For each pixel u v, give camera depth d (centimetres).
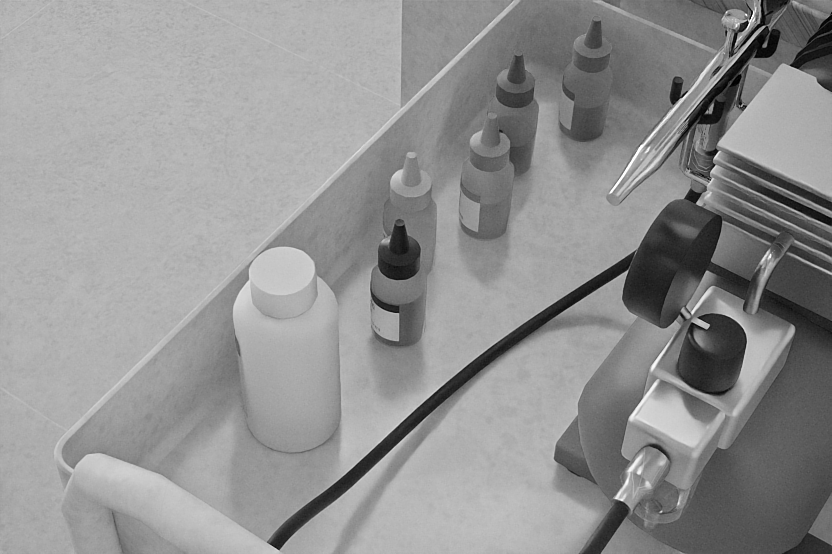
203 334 64.5
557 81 82.3
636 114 80.5
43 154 175.3
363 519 63.5
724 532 56.5
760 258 55.2
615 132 79.7
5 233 166.9
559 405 67.6
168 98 182.2
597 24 74.1
